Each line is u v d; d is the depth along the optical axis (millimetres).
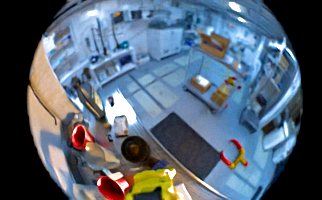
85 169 209
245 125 1224
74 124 283
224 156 950
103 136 338
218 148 1041
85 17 666
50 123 161
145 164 285
